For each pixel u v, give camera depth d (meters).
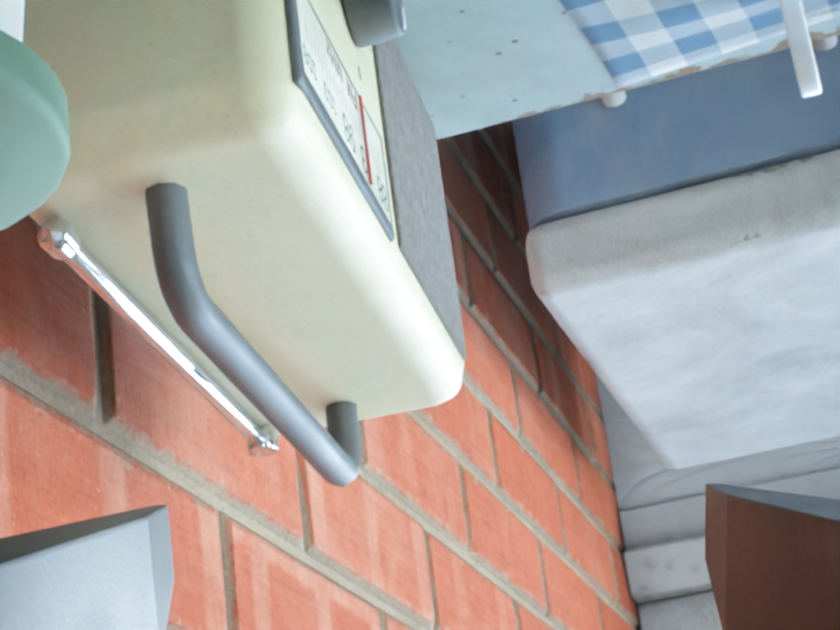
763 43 0.738
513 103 0.758
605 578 1.628
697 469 1.776
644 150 1.218
